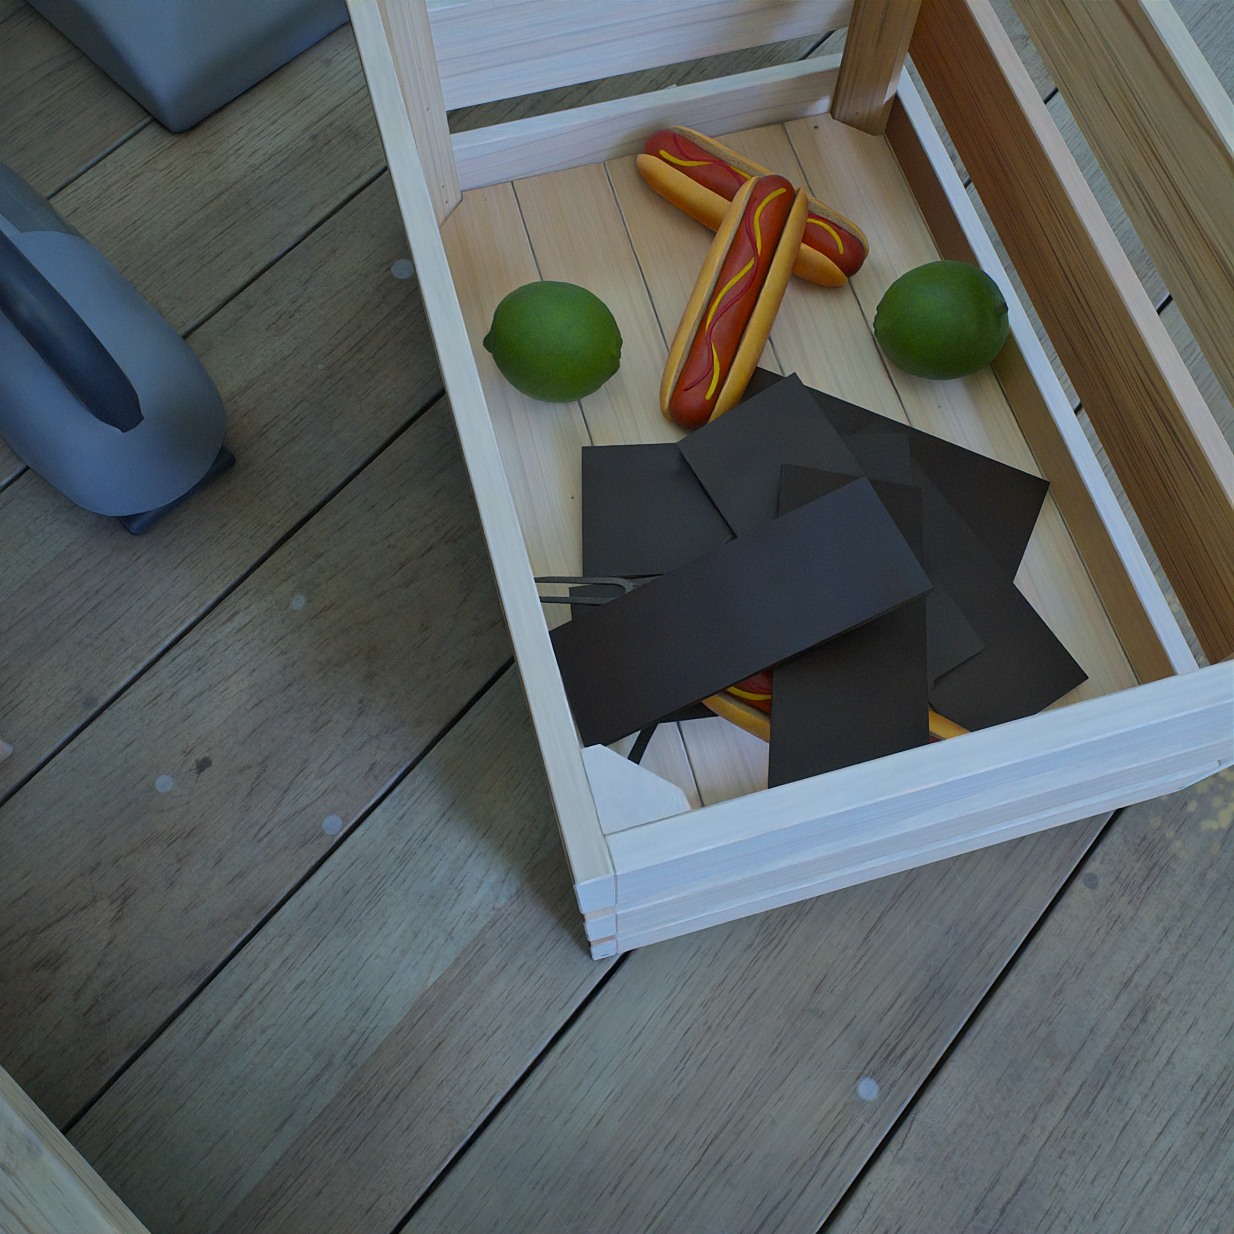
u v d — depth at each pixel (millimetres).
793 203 620
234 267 706
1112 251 517
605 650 546
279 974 551
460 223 676
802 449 587
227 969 552
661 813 329
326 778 587
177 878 568
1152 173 466
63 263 586
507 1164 521
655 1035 541
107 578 628
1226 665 346
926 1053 539
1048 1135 526
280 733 596
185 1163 520
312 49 773
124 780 586
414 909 563
